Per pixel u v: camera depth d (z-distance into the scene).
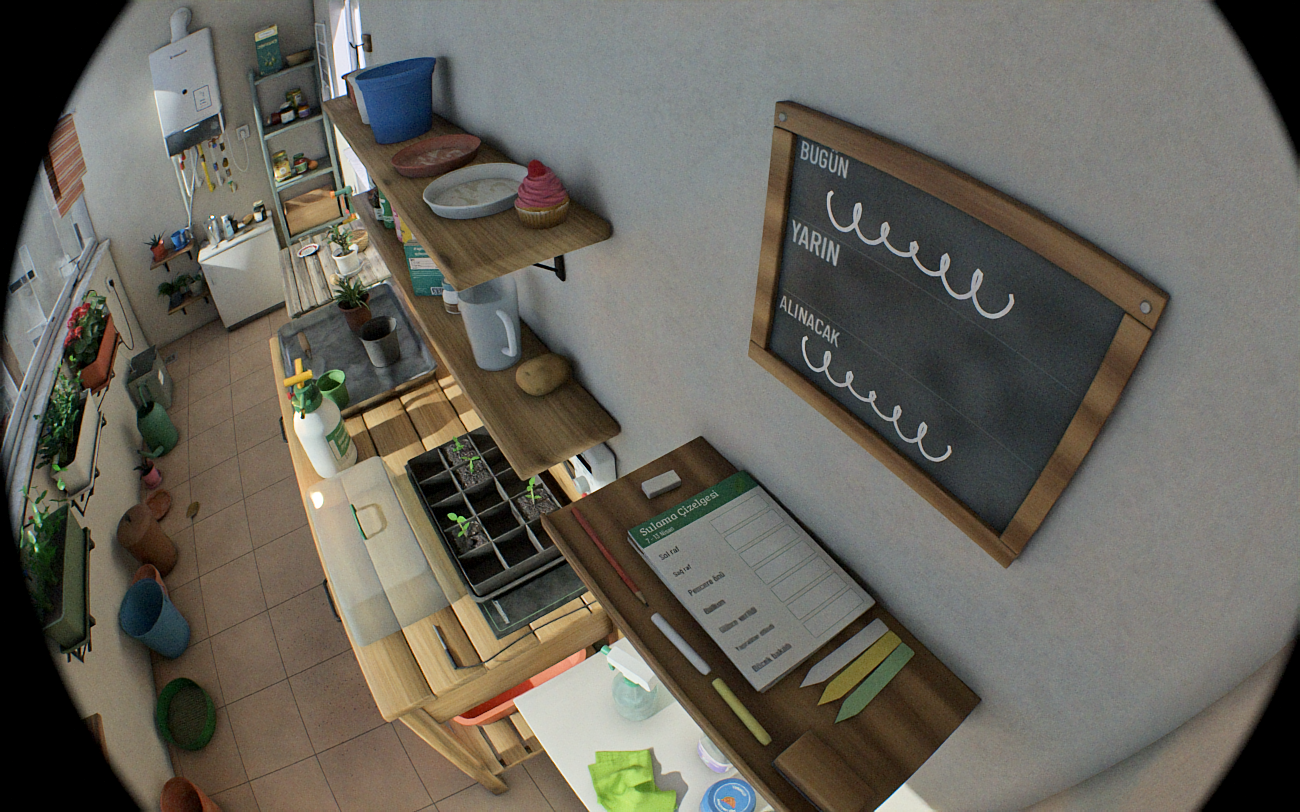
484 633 1.048
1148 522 0.284
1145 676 0.301
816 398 0.504
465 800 1.474
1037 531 0.368
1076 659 0.360
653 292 0.685
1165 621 0.281
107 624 1.352
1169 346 0.243
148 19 1.861
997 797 0.484
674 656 0.517
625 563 0.592
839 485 0.545
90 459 1.494
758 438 0.627
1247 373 0.201
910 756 0.434
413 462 1.289
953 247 0.342
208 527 2.120
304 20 2.631
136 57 1.952
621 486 0.665
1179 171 0.201
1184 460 0.251
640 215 0.642
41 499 1.085
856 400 0.473
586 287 0.828
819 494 0.576
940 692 0.479
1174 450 0.257
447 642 1.026
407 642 1.028
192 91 2.215
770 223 0.464
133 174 2.372
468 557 1.118
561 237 0.668
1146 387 0.264
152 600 1.657
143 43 1.934
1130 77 0.201
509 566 1.152
